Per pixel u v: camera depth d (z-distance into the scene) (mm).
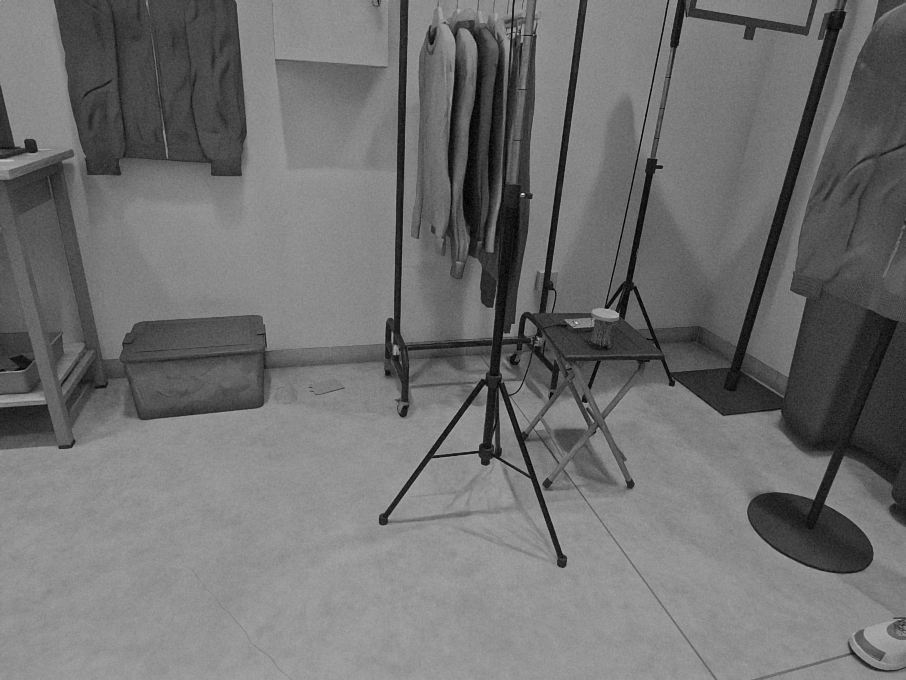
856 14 1988
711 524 1613
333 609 1276
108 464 1696
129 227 1981
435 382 2303
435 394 2212
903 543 1584
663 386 2392
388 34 1952
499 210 1853
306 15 1736
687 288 2741
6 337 1888
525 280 2486
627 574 1423
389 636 1221
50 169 1724
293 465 1748
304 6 1725
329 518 1544
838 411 1905
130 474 1660
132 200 1949
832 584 1430
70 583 1294
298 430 1926
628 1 2120
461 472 1767
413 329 2438
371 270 2281
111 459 1719
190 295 2131
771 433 2093
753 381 2468
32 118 1779
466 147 1631
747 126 2469
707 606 1345
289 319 2272
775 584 1420
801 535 1570
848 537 1575
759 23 1650
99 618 1216
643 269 2628
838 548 1532
